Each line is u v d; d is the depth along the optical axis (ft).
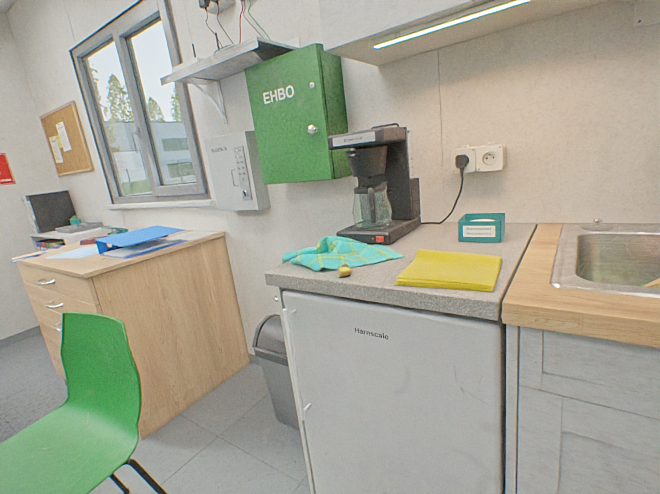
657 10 2.634
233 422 5.587
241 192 5.394
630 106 2.939
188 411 5.980
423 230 3.827
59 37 7.982
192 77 5.138
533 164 3.446
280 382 5.083
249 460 4.828
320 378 3.174
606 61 2.946
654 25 2.735
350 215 4.830
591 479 2.115
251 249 6.218
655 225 2.958
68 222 9.961
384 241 3.390
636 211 3.103
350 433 3.149
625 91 2.931
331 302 2.845
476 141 3.678
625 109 2.961
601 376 1.930
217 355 6.523
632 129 2.971
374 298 2.468
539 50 3.177
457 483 2.622
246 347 7.094
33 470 3.197
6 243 9.427
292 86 4.198
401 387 2.672
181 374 5.938
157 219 7.748
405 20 2.767
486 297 2.051
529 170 3.479
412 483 2.885
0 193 9.283
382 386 2.778
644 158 2.978
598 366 1.925
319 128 4.146
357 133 3.283
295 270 3.004
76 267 5.071
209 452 5.052
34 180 9.846
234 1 4.914
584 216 3.328
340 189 4.805
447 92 3.706
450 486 2.668
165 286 5.633
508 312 1.965
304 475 4.493
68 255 6.034
